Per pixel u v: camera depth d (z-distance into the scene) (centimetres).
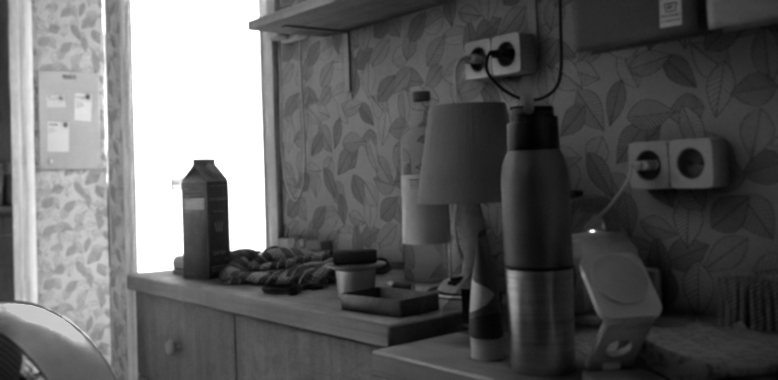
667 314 114.5
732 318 104.7
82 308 387.6
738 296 104.2
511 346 86.1
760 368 77.9
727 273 110.1
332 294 132.5
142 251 274.8
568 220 84.8
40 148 378.6
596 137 126.8
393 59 166.0
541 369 83.2
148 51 279.8
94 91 395.8
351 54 177.3
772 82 105.2
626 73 122.5
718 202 111.0
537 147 84.6
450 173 122.4
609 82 124.9
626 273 79.1
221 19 321.8
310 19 163.4
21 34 375.7
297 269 148.2
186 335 155.1
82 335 188.7
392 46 166.2
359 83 175.1
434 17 156.1
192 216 160.5
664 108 117.5
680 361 78.1
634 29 110.0
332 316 113.5
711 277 111.9
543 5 135.0
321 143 186.6
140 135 276.4
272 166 200.5
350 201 177.9
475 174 121.2
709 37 112.0
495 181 121.3
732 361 83.9
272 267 156.2
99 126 396.5
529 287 83.7
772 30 105.1
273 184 200.2
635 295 77.3
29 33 377.2
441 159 123.8
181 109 309.2
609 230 118.3
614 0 112.7
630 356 80.7
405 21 162.9
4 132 514.7
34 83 379.2
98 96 396.9
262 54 205.3
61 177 384.7
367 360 110.3
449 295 125.0
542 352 83.2
